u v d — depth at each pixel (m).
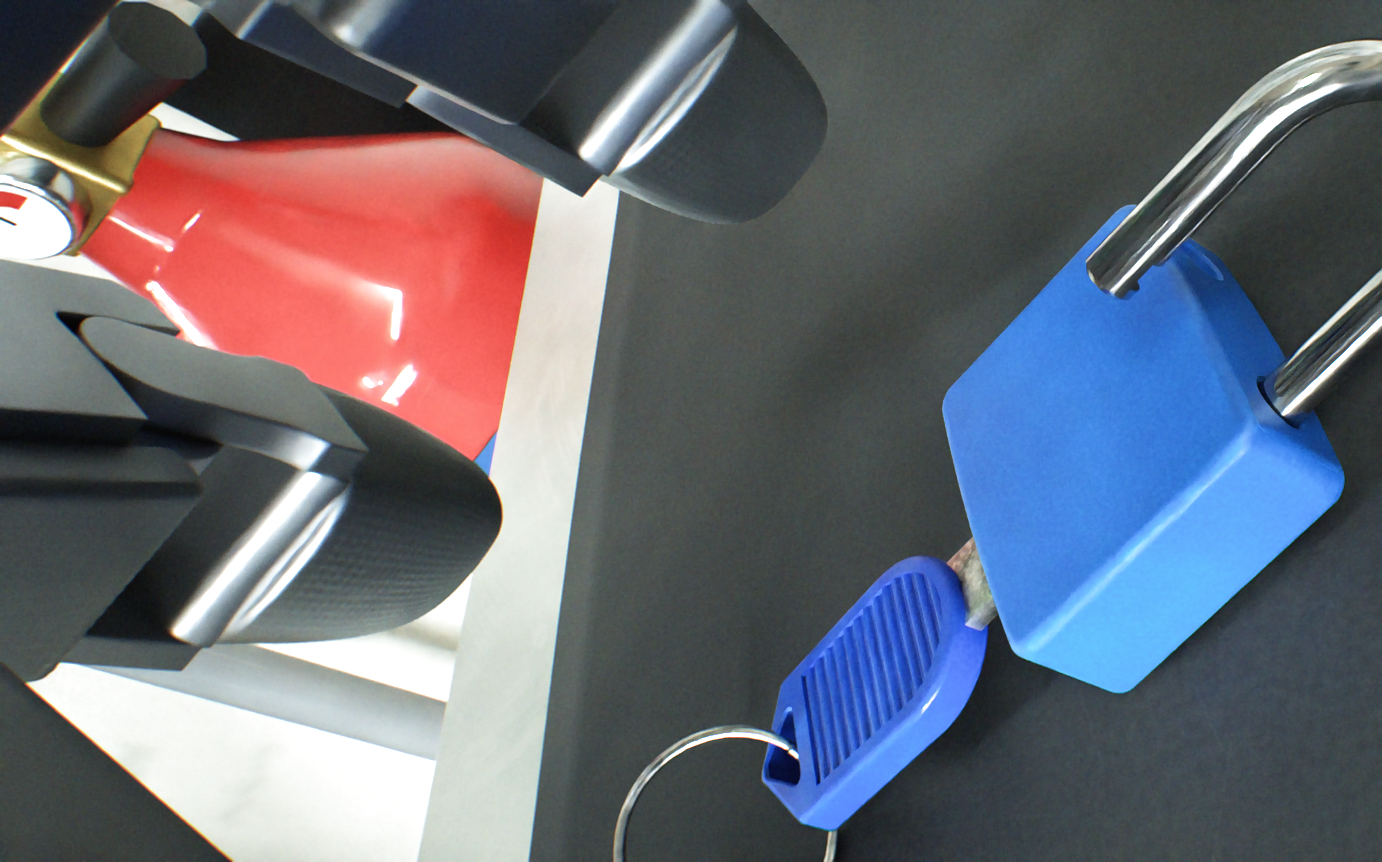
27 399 0.111
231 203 0.379
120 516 0.116
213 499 0.142
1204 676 0.113
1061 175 0.157
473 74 0.115
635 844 0.155
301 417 0.140
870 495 0.155
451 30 0.110
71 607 0.119
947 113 0.182
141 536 0.120
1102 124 0.156
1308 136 0.132
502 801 0.186
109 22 0.348
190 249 0.376
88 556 0.116
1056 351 0.123
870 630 0.131
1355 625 0.106
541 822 0.170
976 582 0.125
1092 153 0.155
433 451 0.161
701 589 0.169
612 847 0.158
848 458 0.161
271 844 0.772
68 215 0.361
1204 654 0.114
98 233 0.372
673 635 0.169
